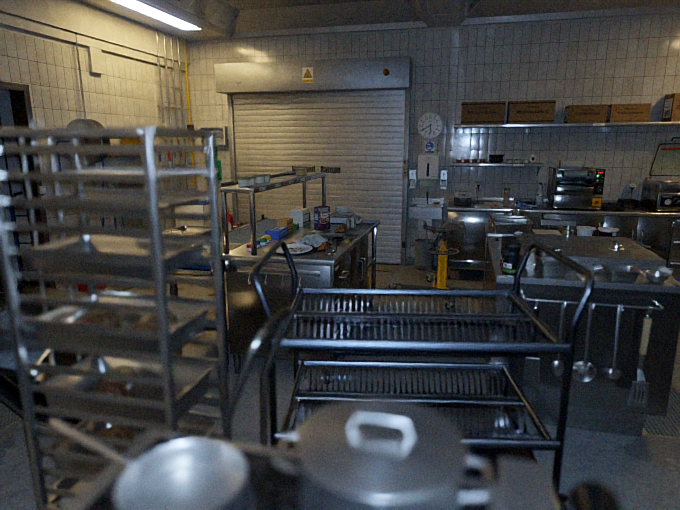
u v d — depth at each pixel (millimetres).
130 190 1825
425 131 6368
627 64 5710
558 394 2895
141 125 6102
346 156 6678
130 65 5851
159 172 1734
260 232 4457
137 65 5974
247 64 6423
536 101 5743
